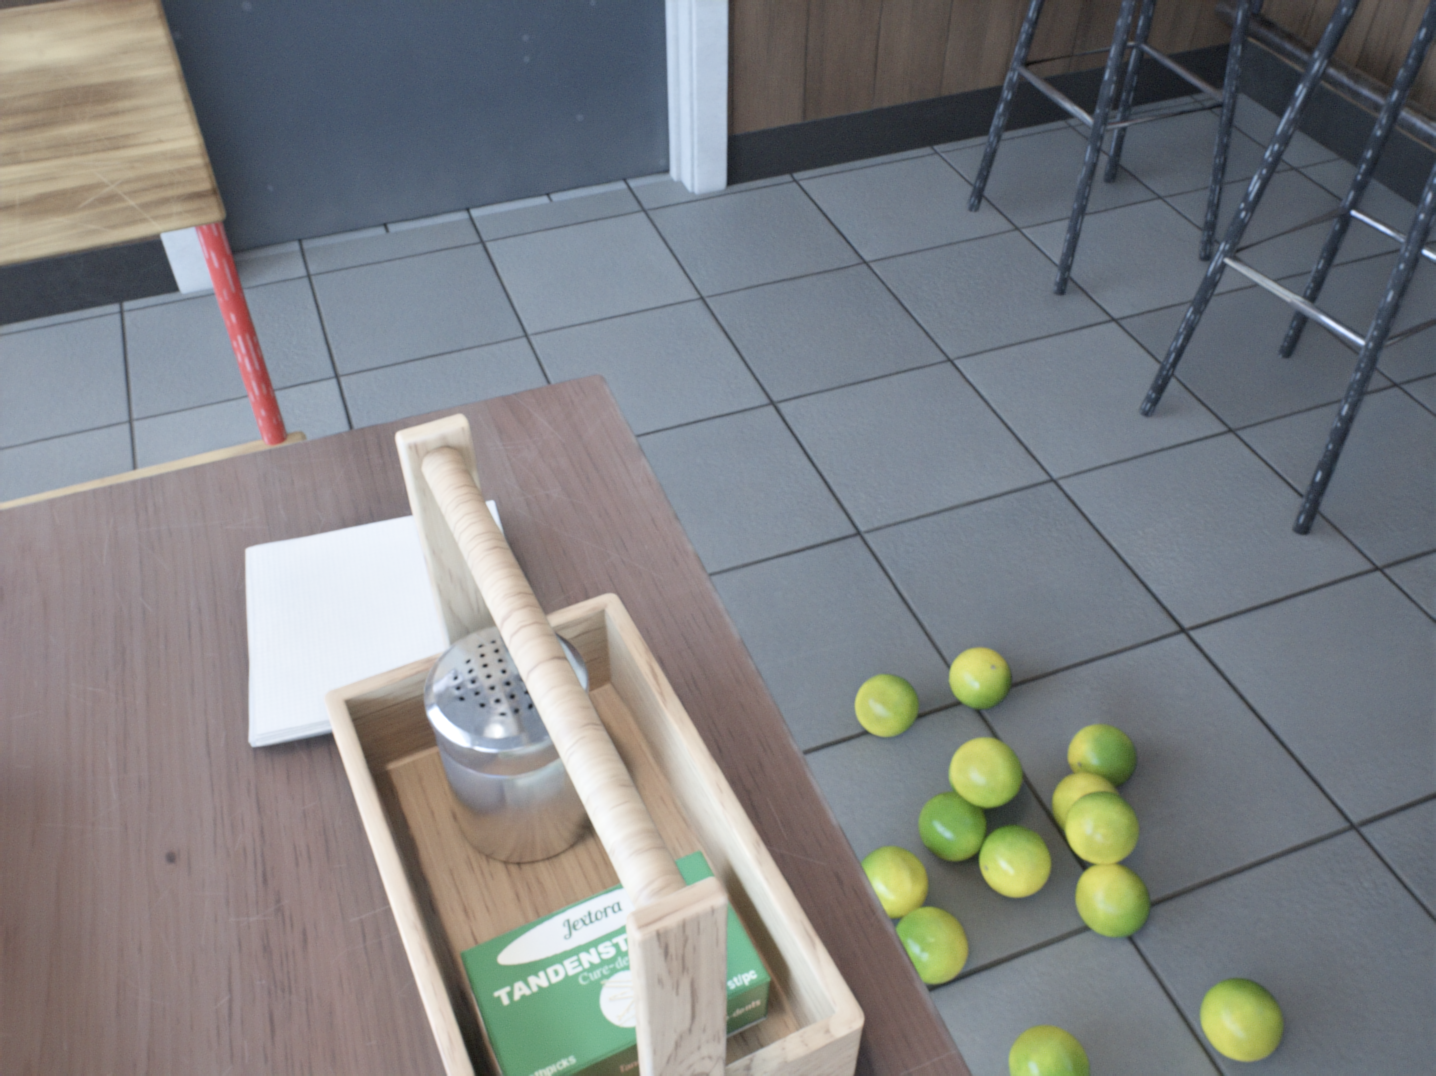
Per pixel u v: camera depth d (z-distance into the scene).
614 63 2.197
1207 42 2.540
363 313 2.055
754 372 1.941
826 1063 0.391
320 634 0.549
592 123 2.256
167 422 1.855
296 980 0.451
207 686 0.547
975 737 1.447
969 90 2.408
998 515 1.712
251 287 2.109
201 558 0.602
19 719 0.534
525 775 0.439
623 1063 0.404
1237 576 1.629
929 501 1.732
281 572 0.575
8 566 0.599
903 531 1.690
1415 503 1.728
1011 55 2.390
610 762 0.326
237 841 0.492
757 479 1.765
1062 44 2.416
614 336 2.009
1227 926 1.279
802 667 1.521
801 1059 0.379
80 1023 0.440
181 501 0.631
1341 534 1.684
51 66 0.877
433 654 0.488
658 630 0.569
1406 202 2.301
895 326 2.028
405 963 0.455
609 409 0.683
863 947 0.459
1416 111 1.998
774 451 1.808
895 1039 0.435
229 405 1.884
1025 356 1.969
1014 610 1.587
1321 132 2.449
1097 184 2.352
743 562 1.648
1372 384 1.917
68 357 1.970
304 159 2.112
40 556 0.603
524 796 0.446
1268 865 1.329
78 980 0.451
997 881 1.269
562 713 0.337
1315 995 1.227
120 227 0.951
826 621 1.574
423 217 2.270
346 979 0.451
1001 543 1.673
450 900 0.465
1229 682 1.504
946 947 1.193
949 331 2.018
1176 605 1.593
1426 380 1.924
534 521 0.620
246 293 2.097
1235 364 1.954
